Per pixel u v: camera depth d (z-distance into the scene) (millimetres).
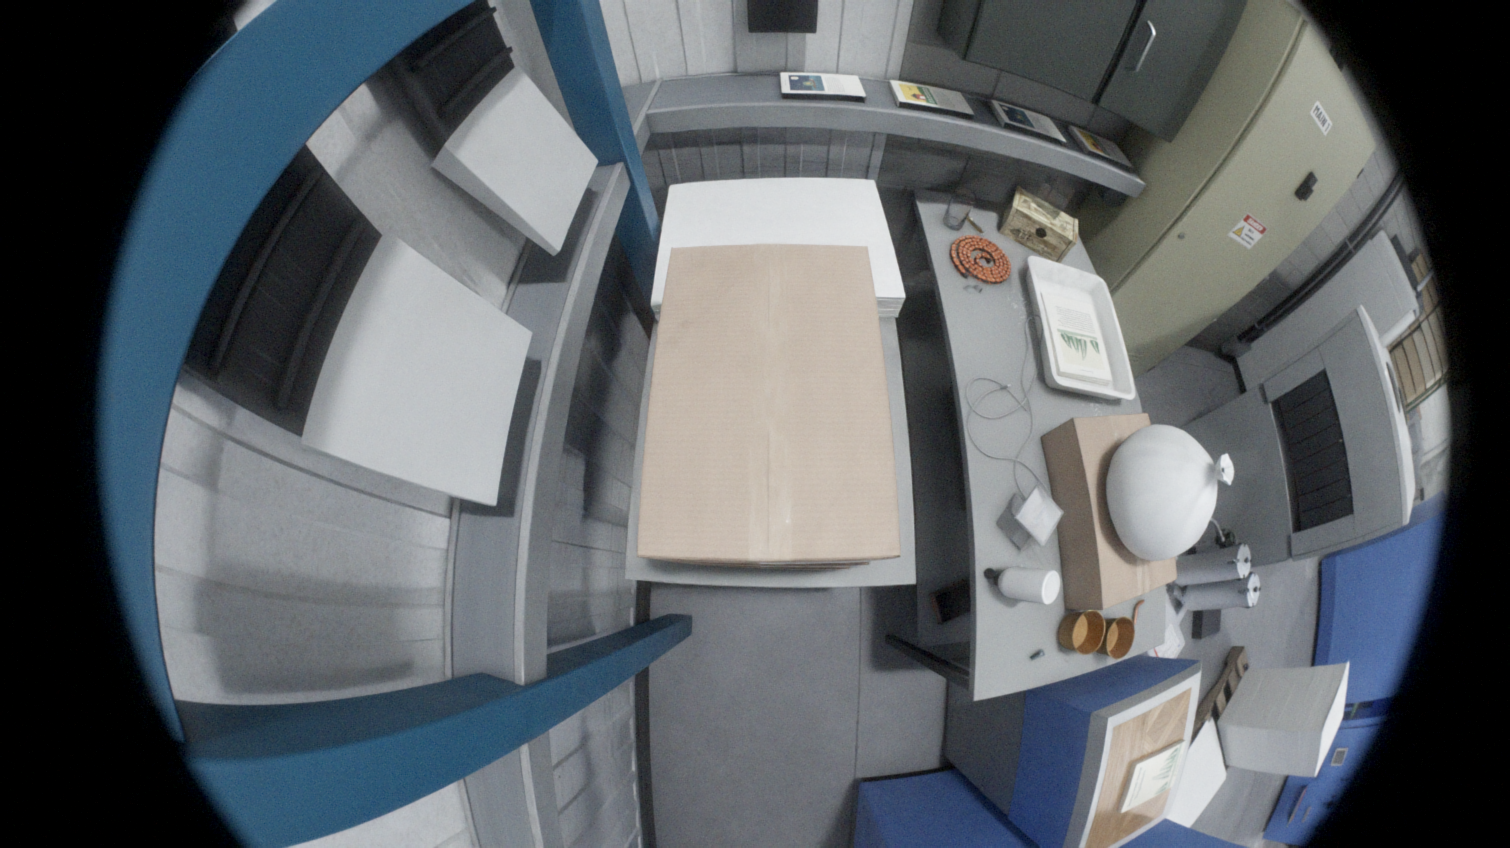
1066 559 847
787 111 909
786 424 512
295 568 241
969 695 796
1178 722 542
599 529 1229
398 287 339
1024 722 917
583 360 1115
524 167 516
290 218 163
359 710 206
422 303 375
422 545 484
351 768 133
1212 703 1193
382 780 161
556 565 940
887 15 769
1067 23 489
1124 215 1050
